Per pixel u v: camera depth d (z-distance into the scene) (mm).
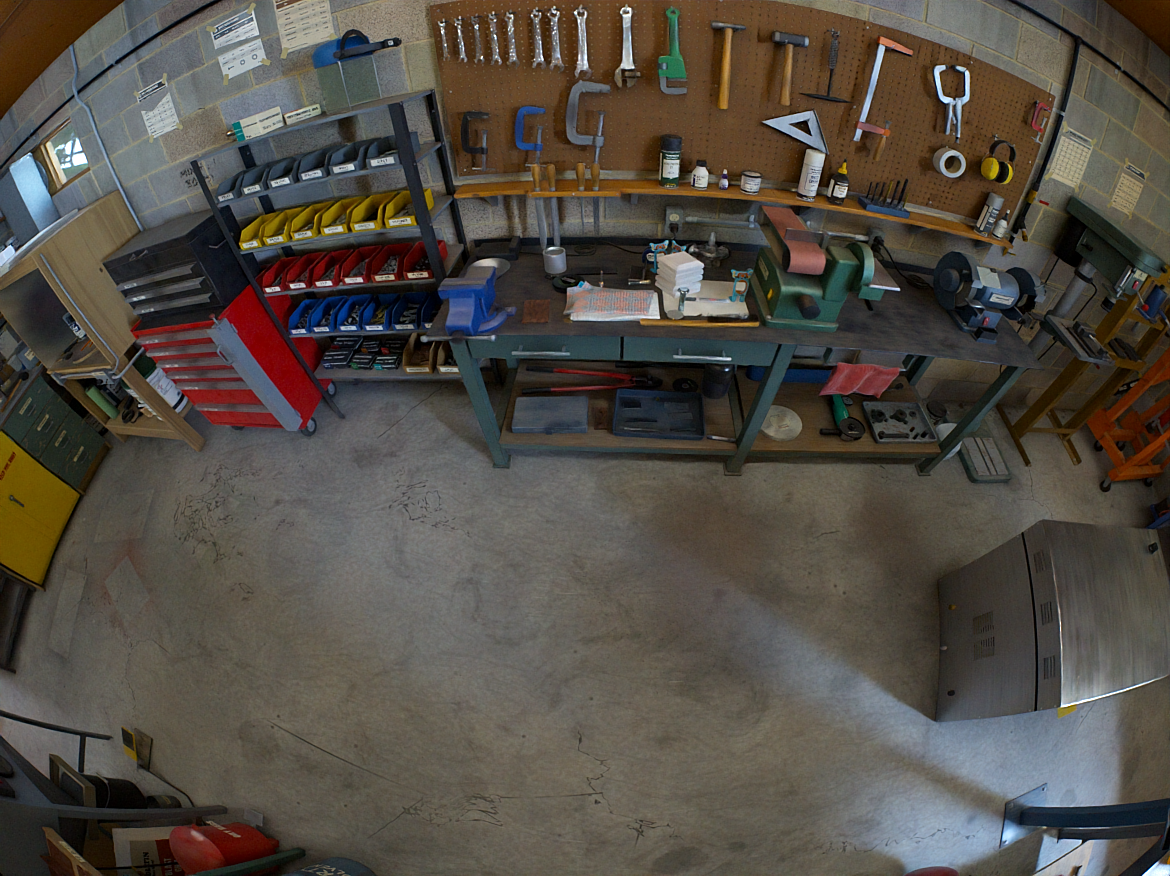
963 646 1209
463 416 2269
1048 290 1480
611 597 1641
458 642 1524
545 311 1371
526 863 926
